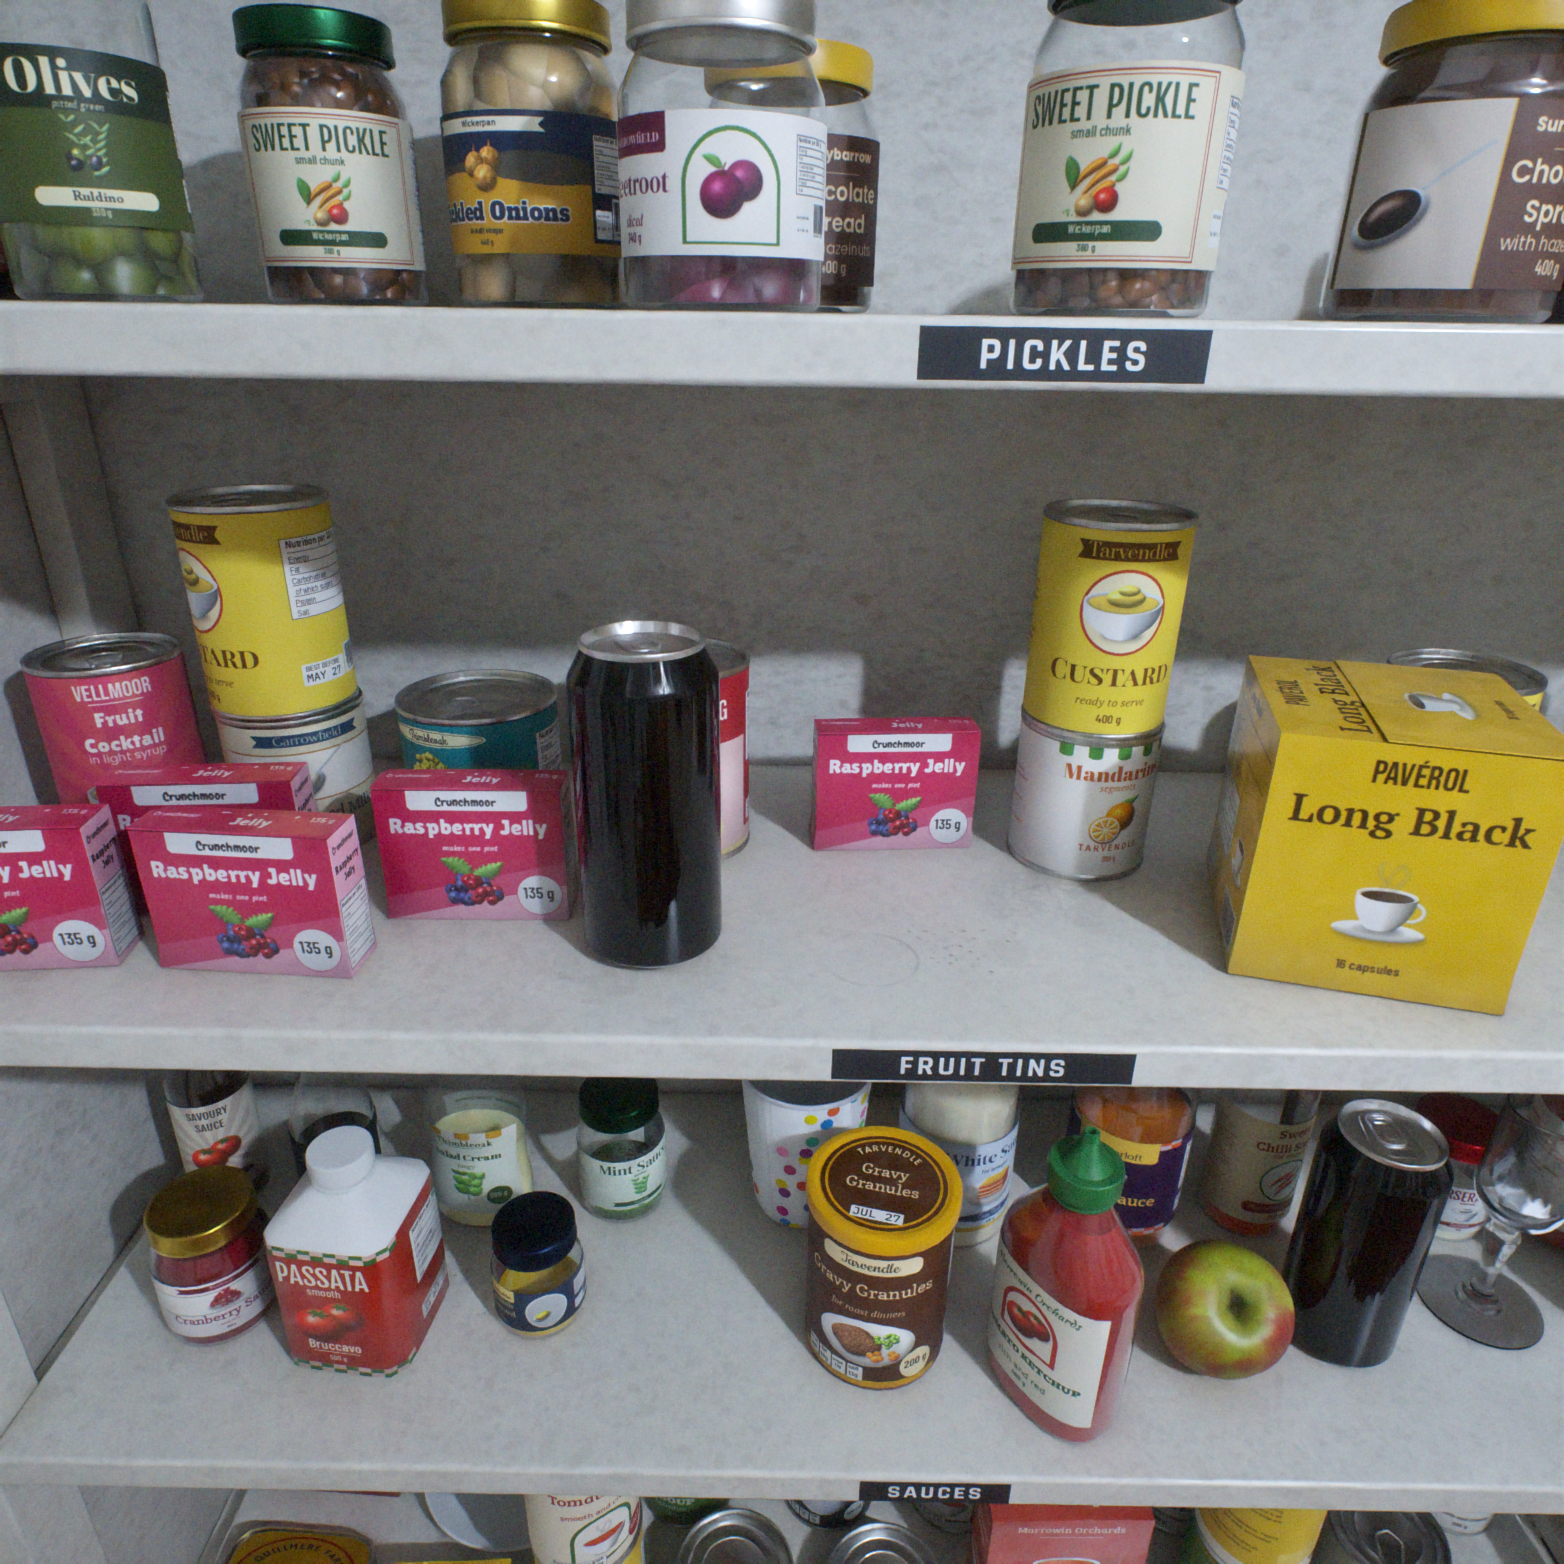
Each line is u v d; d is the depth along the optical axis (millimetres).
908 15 549
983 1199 676
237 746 557
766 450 637
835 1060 448
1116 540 501
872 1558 769
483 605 678
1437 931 460
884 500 649
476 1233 700
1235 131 363
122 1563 719
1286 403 624
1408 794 441
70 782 558
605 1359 618
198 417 633
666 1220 713
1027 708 567
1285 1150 672
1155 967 499
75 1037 448
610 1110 681
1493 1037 454
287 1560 774
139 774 510
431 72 562
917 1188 587
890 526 655
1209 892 565
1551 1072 447
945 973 492
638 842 456
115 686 542
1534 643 681
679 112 356
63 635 641
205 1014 456
